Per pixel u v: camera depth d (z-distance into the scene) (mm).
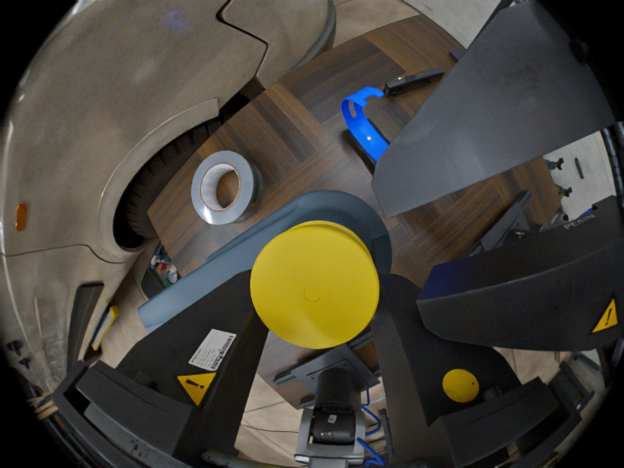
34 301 231
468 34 777
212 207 335
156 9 121
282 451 1414
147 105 279
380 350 73
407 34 299
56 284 335
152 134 351
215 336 55
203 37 239
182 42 217
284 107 347
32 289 212
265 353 389
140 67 196
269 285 69
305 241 67
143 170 469
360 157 339
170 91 297
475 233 322
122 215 790
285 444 1393
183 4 146
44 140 112
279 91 345
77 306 518
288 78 341
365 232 118
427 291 56
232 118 360
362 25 1034
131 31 123
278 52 414
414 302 73
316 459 167
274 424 1372
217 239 381
